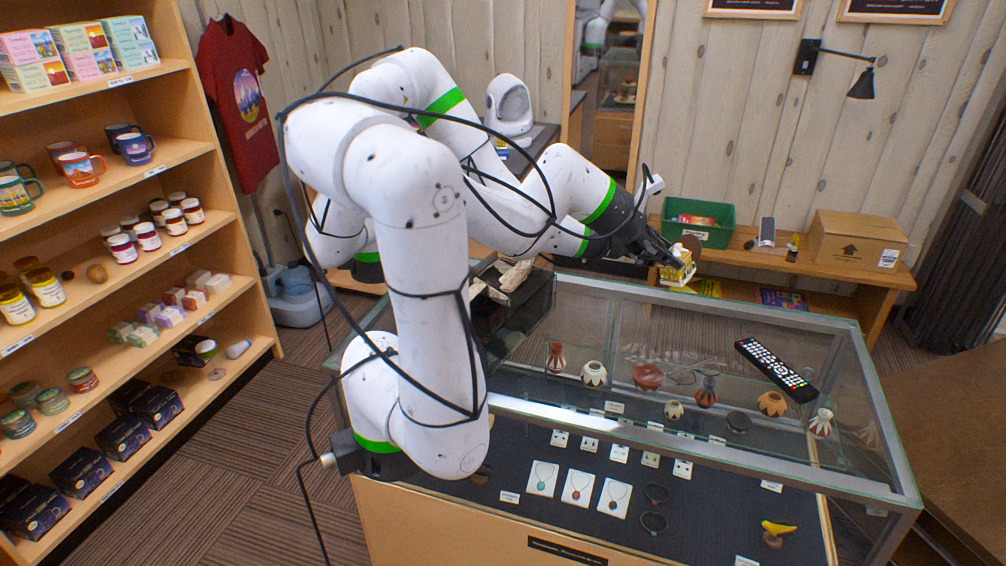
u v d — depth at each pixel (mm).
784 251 2645
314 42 3104
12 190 1513
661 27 2537
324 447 2212
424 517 1440
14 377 1877
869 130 2491
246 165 2366
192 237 2061
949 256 2480
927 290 2629
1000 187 2282
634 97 2725
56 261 1915
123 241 1851
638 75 2665
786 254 2621
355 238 1281
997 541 1396
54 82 1575
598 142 2902
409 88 1102
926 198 2564
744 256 2607
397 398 811
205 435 2268
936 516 1489
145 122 2137
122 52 1748
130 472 1967
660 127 2773
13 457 1590
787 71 2471
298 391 2482
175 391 2157
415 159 536
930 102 2364
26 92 1514
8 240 1797
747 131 2655
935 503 1489
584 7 2583
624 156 2897
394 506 1459
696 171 2832
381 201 557
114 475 1949
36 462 1997
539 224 988
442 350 666
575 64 2731
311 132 624
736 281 3023
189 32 2334
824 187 2678
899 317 2816
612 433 1059
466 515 1372
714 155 2762
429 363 673
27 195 1553
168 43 1908
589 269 3341
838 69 2406
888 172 2556
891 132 2468
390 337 921
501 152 2465
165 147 2033
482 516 1352
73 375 1794
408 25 2905
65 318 1661
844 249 2470
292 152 654
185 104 2027
